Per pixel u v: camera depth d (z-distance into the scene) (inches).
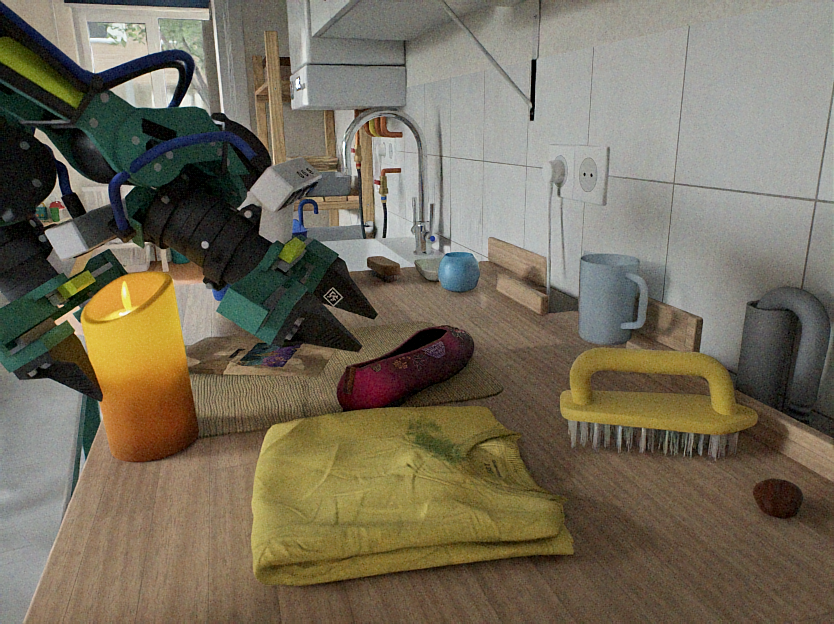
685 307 30.72
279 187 18.33
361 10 50.61
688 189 29.77
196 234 19.70
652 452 21.50
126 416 20.67
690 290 30.27
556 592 15.12
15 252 19.35
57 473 24.15
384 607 14.71
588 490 19.31
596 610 14.54
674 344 31.08
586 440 22.37
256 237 20.10
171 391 21.13
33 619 14.48
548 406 25.12
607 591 15.13
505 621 14.25
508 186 48.28
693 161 29.28
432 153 64.54
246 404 25.37
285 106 114.25
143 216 20.00
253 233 20.13
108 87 16.39
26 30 14.53
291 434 20.47
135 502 18.99
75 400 30.67
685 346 30.34
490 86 49.70
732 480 19.76
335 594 15.14
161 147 17.81
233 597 15.09
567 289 41.28
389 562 15.60
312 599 14.99
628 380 27.56
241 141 19.14
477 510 16.40
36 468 24.52
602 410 21.33
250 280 18.68
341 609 14.67
